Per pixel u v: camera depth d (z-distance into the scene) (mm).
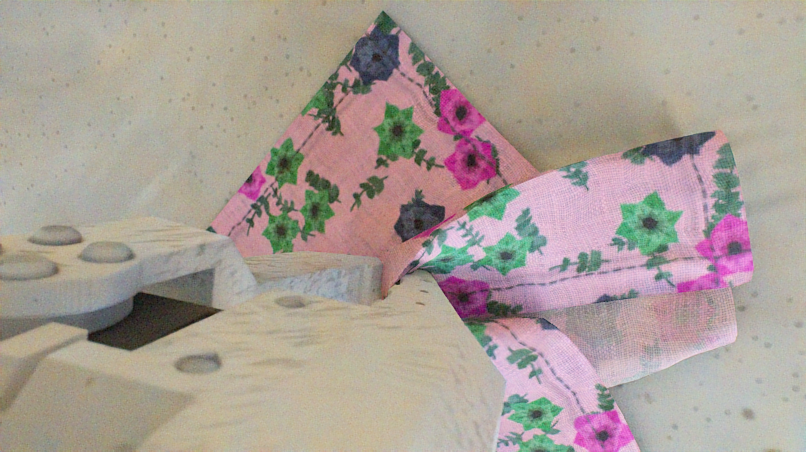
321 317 72
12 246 73
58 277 65
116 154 195
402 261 128
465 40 150
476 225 129
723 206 124
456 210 150
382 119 157
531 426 146
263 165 173
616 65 138
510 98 148
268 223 174
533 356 134
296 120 167
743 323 136
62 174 204
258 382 55
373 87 158
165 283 93
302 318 71
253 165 177
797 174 128
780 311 133
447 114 151
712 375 140
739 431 139
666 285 133
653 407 145
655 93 136
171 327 74
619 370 138
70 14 194
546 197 130
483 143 149
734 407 139
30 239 78
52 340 60
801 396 134
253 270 109
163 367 55
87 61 194
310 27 164
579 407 142
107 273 68
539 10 143
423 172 152
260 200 174
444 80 151
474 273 141
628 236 132
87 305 66
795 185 129
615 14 137
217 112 179
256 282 98
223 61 176
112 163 196
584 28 140
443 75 151
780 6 126
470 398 62
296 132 167
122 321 74
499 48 147
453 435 54
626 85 138
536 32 144
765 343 135
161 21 182
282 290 80
